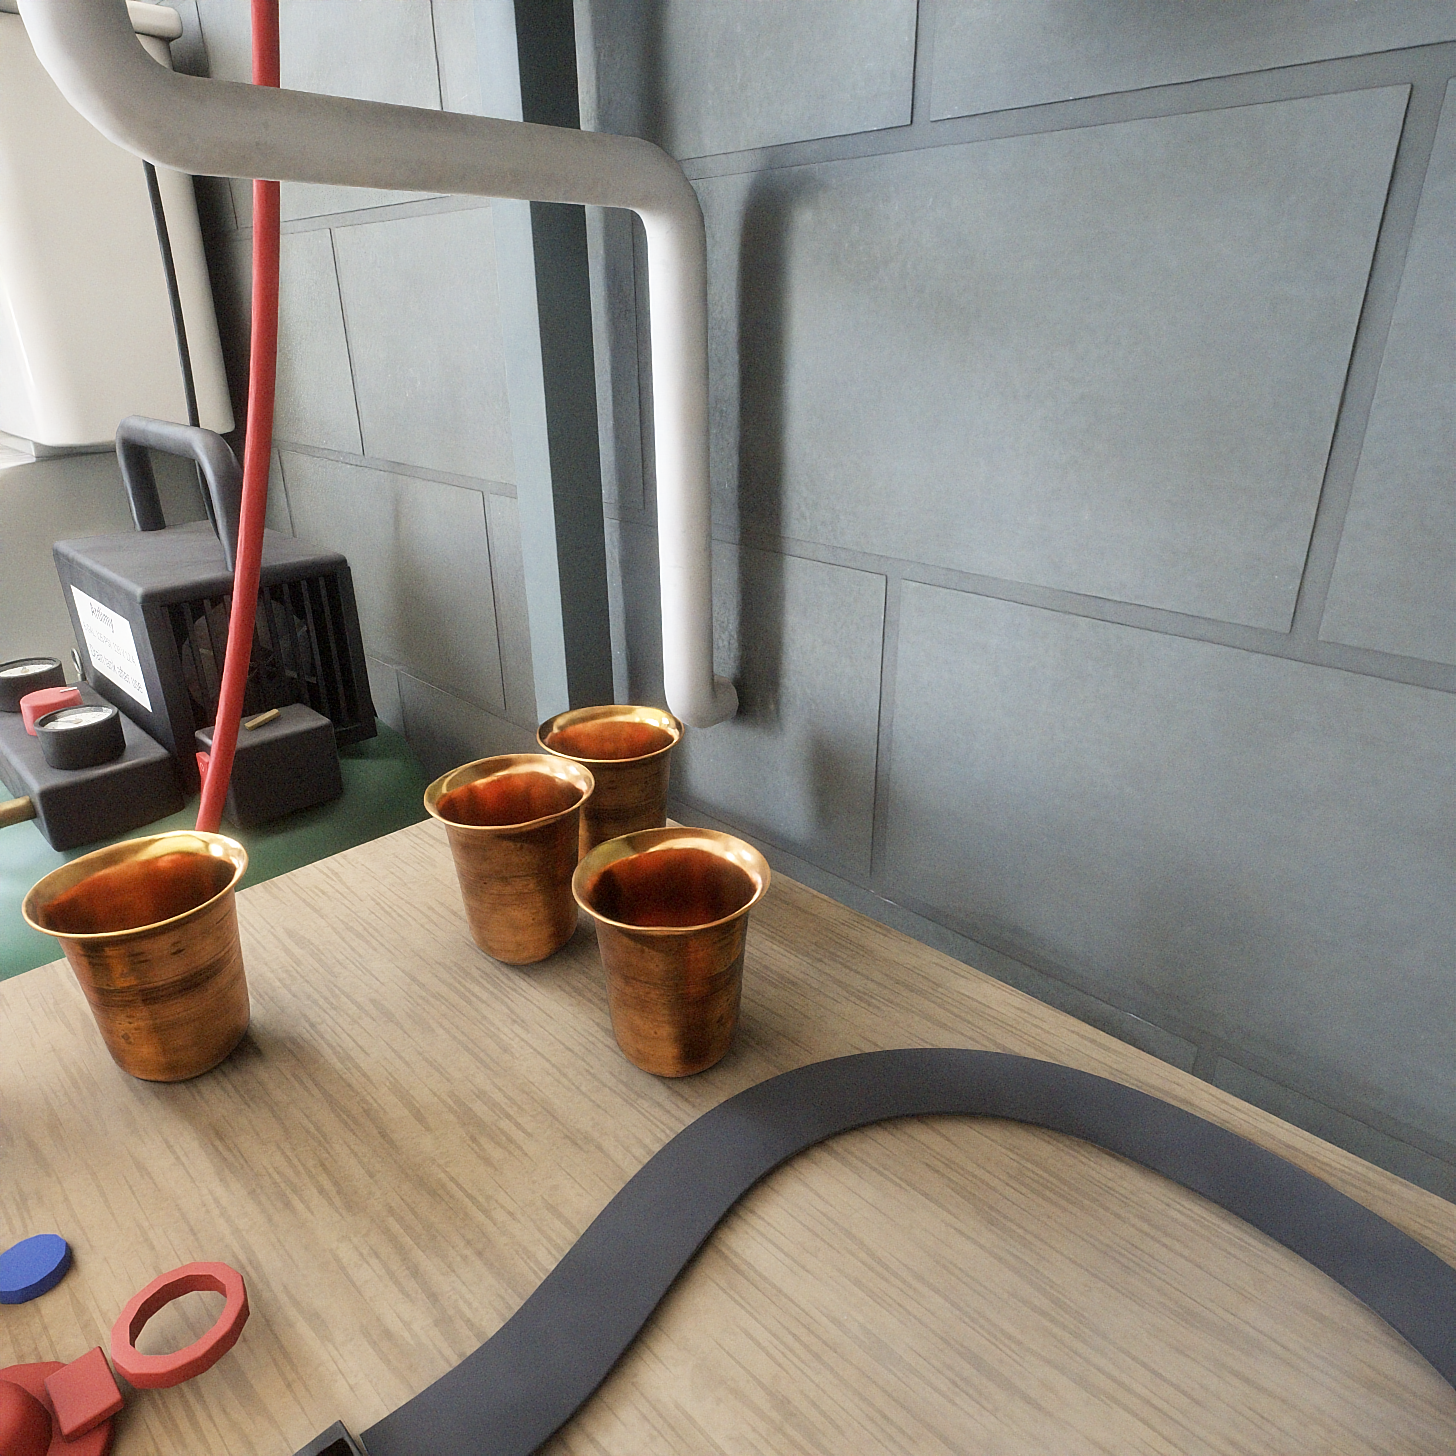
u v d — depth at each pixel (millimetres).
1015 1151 402
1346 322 362
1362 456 370
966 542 500
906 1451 297
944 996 492
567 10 544
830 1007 485
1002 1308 339
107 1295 346
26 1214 378
